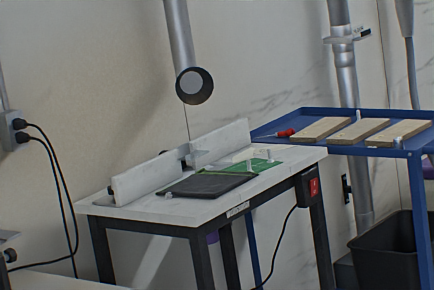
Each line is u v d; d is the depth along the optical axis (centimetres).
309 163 331.1
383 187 464.6
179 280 370.0
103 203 315.2
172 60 362.2
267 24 399.4
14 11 311.7
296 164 326.1
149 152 356.1
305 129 379.8
